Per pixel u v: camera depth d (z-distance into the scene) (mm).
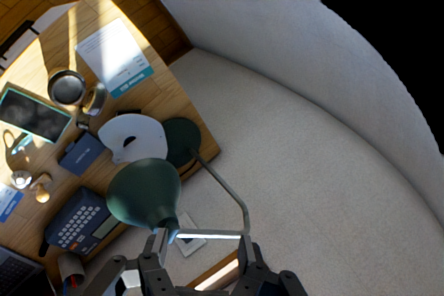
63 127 523
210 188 731
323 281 499
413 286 366
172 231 372
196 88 880
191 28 816
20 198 634
